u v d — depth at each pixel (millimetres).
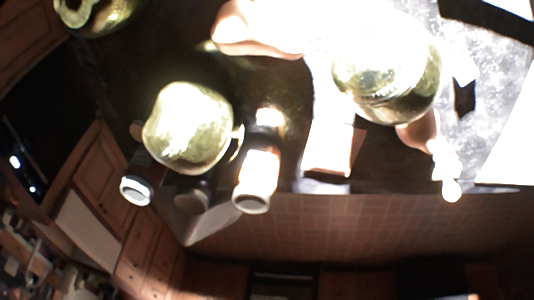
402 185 518
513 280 3413
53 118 1198
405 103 247
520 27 246
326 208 2184
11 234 1204
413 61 221
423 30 234
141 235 2149
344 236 2468
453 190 414
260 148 456
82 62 393
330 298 2619
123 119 483
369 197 2030
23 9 779
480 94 348
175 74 404
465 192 511
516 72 300
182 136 325
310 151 477
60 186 1293
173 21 340
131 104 455
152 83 419
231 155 412
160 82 417
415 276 2490
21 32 823
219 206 875
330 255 2774
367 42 240
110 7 218
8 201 1128
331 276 2796
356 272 2808
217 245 2918
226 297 2722
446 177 445
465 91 352
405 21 223
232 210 1020
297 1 308
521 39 259
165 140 323
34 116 1044
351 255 2738
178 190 451
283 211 2280
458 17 275
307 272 2831
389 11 231
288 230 2489
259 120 451
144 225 2206
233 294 2748
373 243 2522
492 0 230
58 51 1151
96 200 1613
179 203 464
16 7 721
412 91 236
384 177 508
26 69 933
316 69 374
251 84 405
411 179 505
